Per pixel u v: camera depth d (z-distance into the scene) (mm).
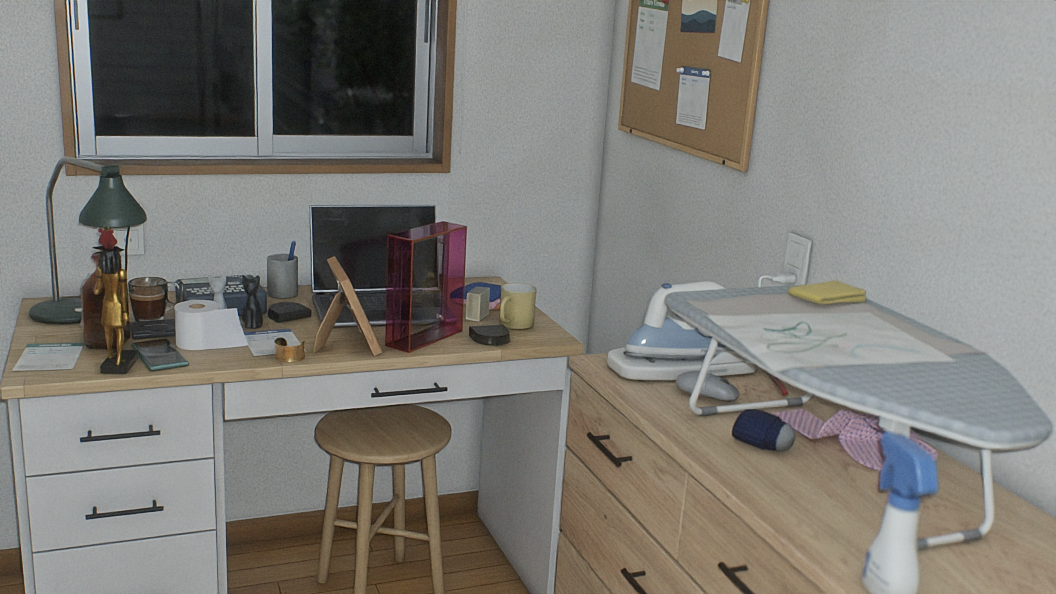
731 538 1470
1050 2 1435
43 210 2319
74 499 1975
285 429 2682
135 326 2158
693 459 1562
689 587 1589
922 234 1687
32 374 1925
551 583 2466
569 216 2800
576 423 1961
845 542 1350
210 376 1993
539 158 2718
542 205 2761
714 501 1508
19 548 2514
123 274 1922
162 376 1960
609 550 1852
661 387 1838
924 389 1327
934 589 1254
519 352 2224
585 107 2723
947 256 1638
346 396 2117
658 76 2452
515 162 2697
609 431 1827
